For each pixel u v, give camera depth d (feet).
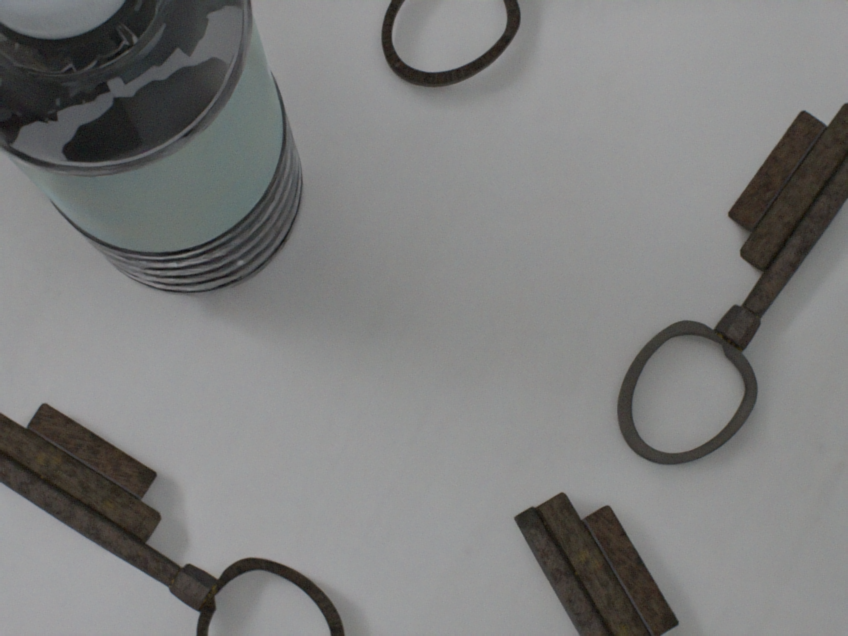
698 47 1.611
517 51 1.610
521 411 1.557
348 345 1.567
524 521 1.511
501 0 1.618
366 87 1.604
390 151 1.595
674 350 1.566
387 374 1.563
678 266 1.578
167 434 1.554
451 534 1.540
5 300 1.573
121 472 1.524
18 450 1.524
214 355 1.565
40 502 1.514
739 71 1.607
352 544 1.539
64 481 1.521
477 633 1.527
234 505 1.544
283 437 1.554
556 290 1.575
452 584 1.533
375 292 1.574
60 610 1.529
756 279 1.576
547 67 1.608
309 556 1.537
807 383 1.562
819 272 1.578
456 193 1.589
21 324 1.569
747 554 1.538
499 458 1.551
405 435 1.554
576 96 1.603
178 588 1.501
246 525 1.541
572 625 1.528
